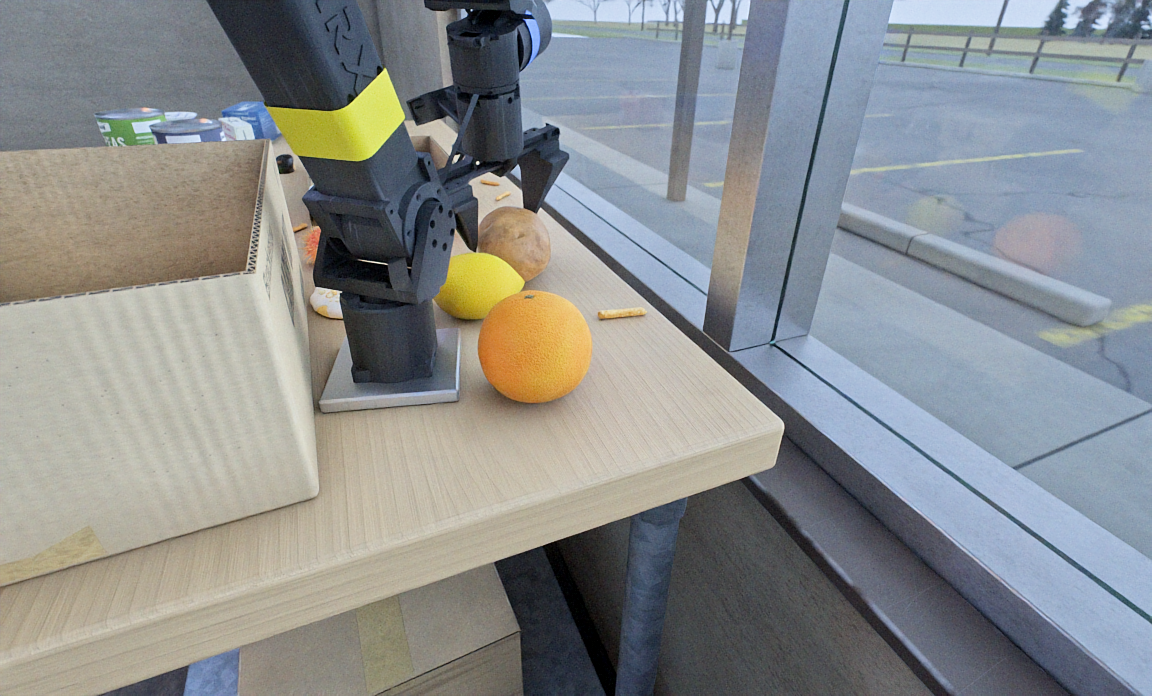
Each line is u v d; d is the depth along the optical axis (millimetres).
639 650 534
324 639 639
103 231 467
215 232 503
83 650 243
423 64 1711
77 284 475
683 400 403
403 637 643
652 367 440
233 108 1072
